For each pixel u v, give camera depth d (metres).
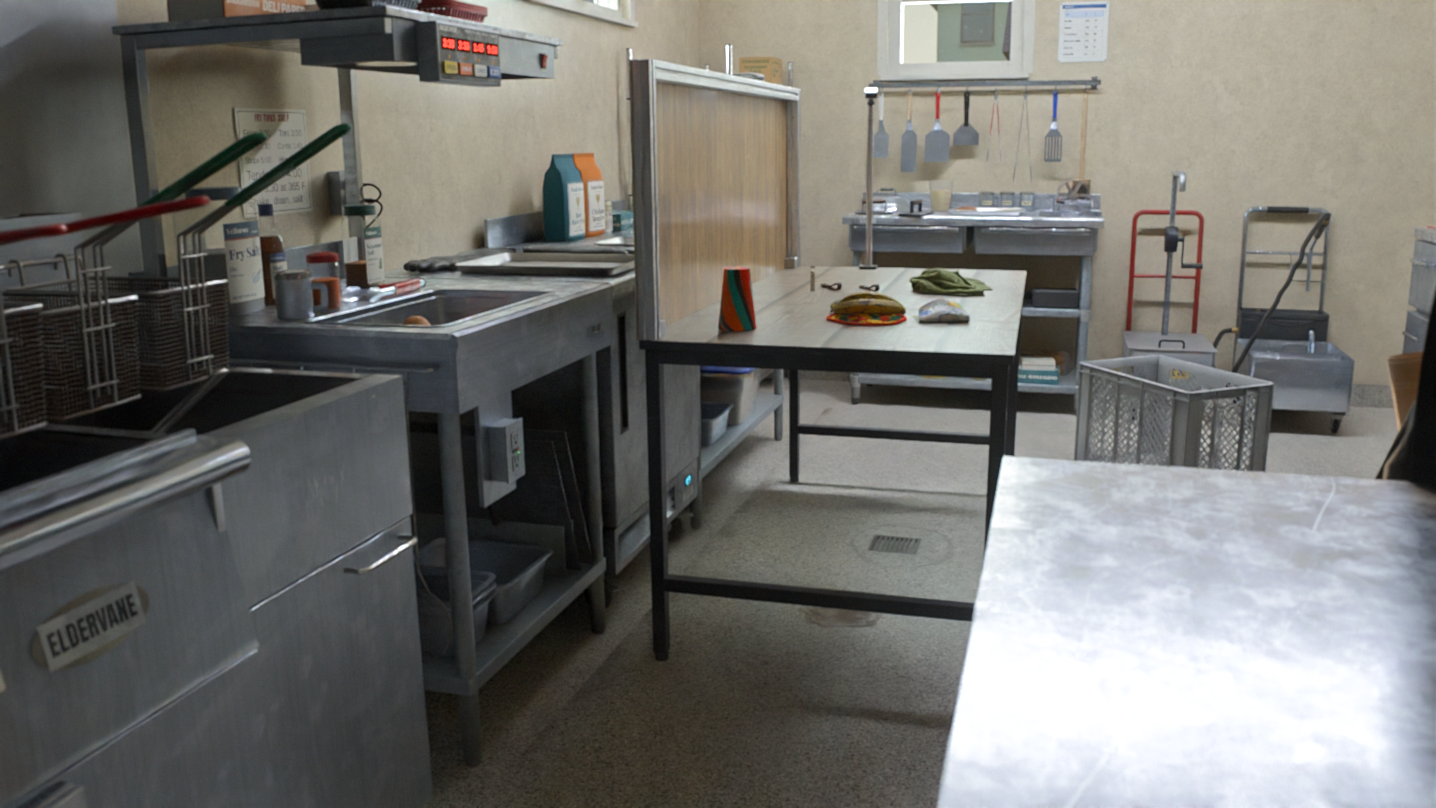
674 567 3.355
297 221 2.778
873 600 2.558
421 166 3.314
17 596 1.019
